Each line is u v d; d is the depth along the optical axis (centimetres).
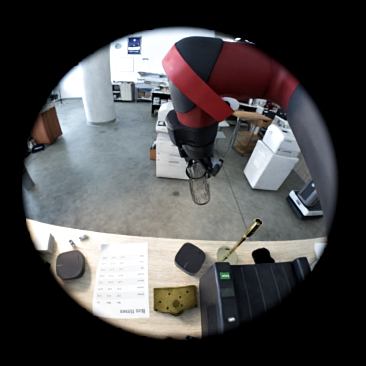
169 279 52.9
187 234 170.5
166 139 200.3
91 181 220.0
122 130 384.9
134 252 59.3
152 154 277.8
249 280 38.5
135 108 576.4
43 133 270.2
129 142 333.8
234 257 61.9
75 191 199.8
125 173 244.7
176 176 240.9
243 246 66.9
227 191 238.9
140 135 370.3
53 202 178.8
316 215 197.2
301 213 201.7
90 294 44.2
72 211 173.4
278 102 17.9
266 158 212.2
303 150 12.2
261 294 35.4
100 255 56.0
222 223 188.3
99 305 42.0
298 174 292.2
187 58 14.8
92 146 303.6
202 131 25.2
